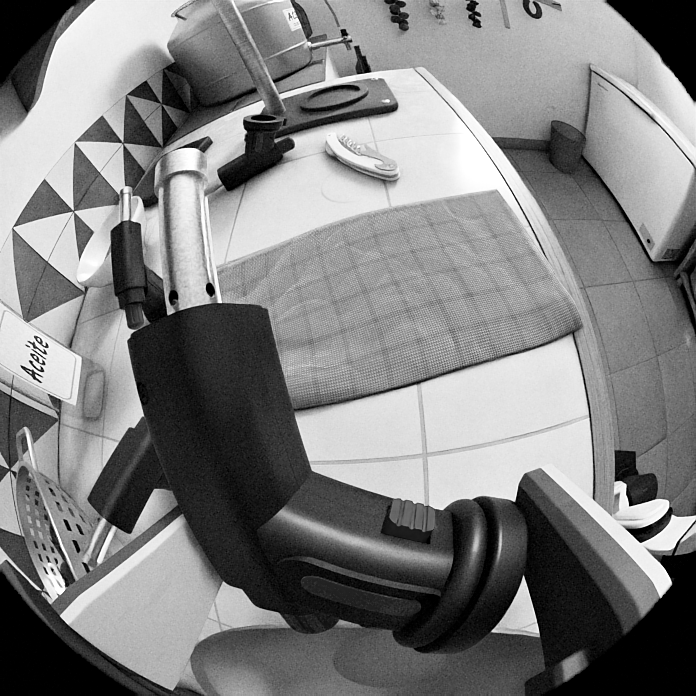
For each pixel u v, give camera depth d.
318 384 0.184
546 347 0.161
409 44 0.917
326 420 0.179
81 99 0.228
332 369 0.186
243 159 0.288
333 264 0.223
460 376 0.170
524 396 0.154
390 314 0.195
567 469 0.125
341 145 0.281
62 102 0.181
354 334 0.196
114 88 0.305
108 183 0.372
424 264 0.204
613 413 0.752
